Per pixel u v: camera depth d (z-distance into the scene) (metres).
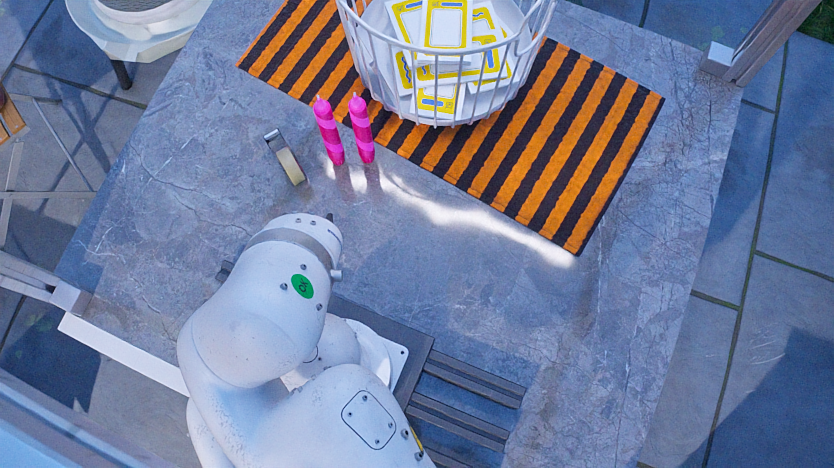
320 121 0.788
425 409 0.799
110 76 1.825
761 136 1.708
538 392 0.825
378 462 0.391
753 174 1.674
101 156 1.746
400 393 0.795
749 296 1.574
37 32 1.886
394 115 0.947
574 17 0.996
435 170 0.919
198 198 0.921
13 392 0.138
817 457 1.445
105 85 1.816
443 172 0.917
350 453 0.389
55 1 1.921
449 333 0.852
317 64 0.977
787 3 0.759
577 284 0.867
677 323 0.846
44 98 1.749
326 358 0.535
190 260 0.893
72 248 0.904
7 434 0.111
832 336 1.534
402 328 0.820
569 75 0.960
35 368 1.569
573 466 0.796
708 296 1.582
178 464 1.491
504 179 0.911
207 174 0.932
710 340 1.543
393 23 0.928
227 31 1.007
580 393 0.823
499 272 0.875
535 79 0.959
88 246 0.904
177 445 1.505
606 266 0.873
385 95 0.947
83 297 0.859
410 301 0.867
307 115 0.956
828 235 1.616
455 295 0.867
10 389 0.139
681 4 1.844
